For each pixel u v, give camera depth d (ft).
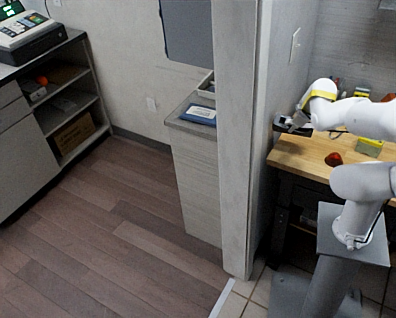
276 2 3.231
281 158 4.473
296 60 4.549
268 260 6.264
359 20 4.564
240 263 5.869
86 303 6.138
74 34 7.433
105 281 6.418
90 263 6.719
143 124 8.642
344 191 2.972
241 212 4.873
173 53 4.150
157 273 6.459
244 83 3.408
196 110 5.053
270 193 5.810
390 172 2.702
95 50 7.781
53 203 7.925
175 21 3.835
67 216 7.616
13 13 6.971
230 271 6.269
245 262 5.773
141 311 5.961
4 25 6.638
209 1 3.462
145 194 7.917
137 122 8.723
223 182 4.641
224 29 3.138
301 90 5.400
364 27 4.586
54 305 6.154
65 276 6.554
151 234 7.105
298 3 3.841
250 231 5.127
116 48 7.375
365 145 4.319
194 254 6.693
